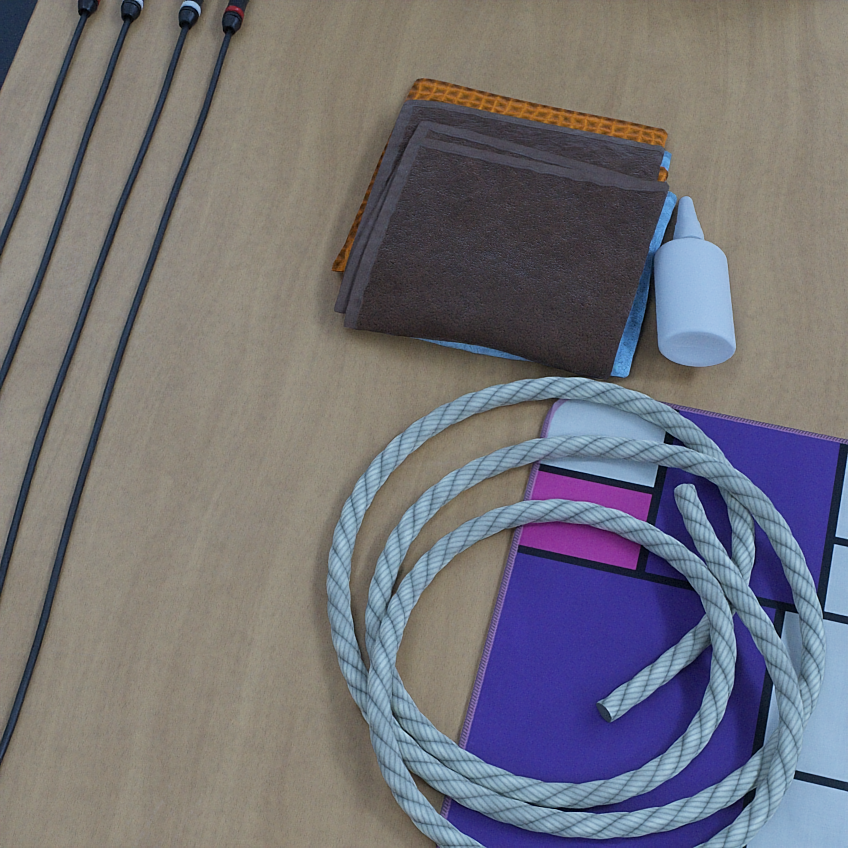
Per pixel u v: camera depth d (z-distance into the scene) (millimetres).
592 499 842
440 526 837
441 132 943
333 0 1031
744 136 972
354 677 782
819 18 1022
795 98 988
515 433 866
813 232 935
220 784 767
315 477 853
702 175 957
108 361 890
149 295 913
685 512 825
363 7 1028
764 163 961
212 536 835
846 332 899
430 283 884
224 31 1011
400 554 819
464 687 792
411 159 930
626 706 774
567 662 796
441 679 794
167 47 1010
